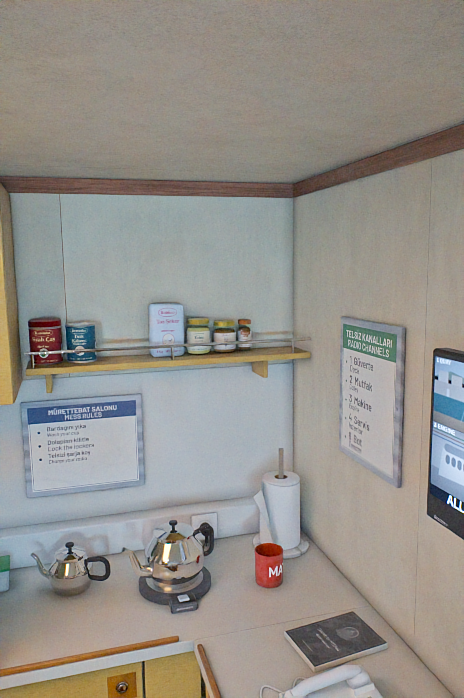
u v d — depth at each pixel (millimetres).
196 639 1396
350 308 1549
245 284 1878
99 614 1500
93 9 573
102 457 1809
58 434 1761
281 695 1156
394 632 1411
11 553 1719
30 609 1526
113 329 1780
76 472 1793
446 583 1210
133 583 1643
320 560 1755
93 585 1636
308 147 1281
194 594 1548
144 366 1670
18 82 798
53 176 1648
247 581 1645
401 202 1292
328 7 576
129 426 1819
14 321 1565
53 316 1725
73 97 873
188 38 651
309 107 949
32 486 1762
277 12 586
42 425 1744
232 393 1913
